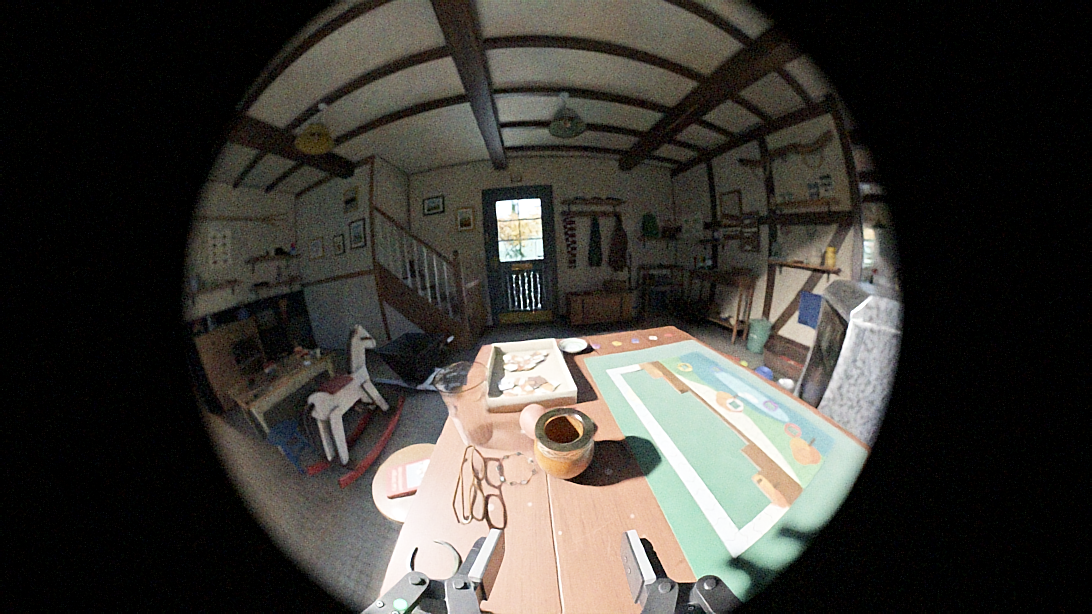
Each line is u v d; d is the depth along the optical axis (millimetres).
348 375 871
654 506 170
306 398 986
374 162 1755
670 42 595
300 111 556
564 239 3008
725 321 1994
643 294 3164
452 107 1371
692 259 2770
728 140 1529
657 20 448
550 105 1532
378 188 1906
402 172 2418
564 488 224
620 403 395
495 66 968
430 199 2692
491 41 695
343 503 432
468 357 2147
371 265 2045
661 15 400
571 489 221
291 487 328
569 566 114
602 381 485
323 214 1800
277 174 1007
